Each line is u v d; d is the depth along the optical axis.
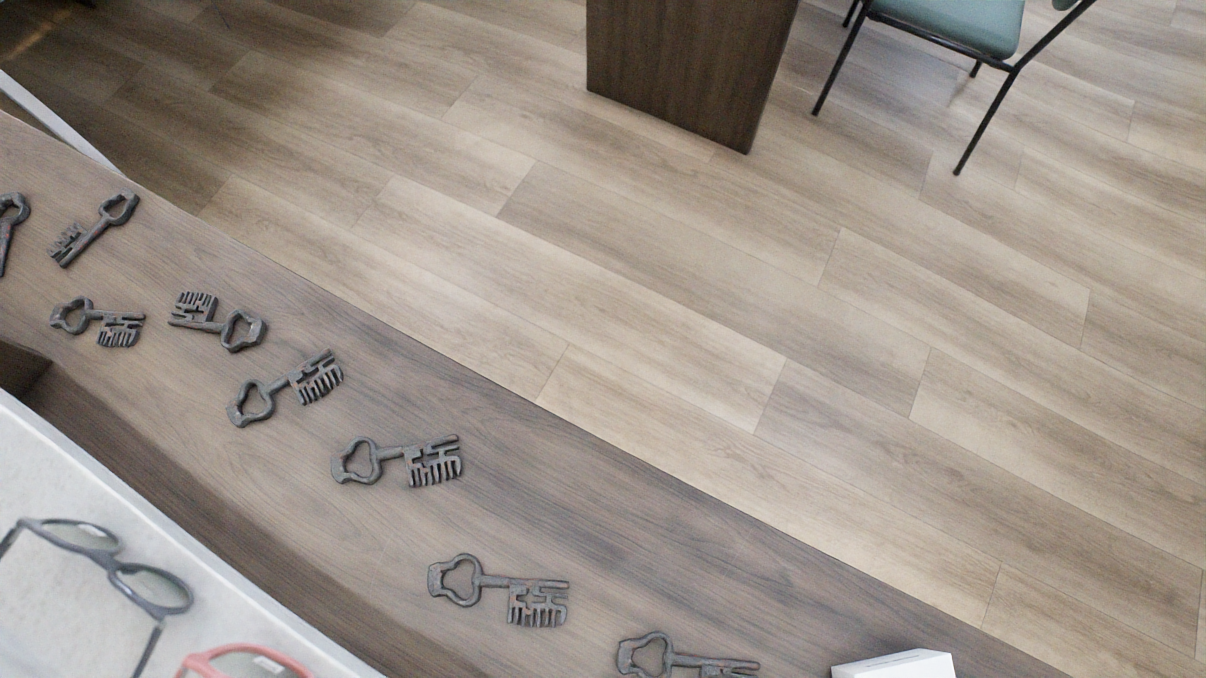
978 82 1.899
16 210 0.757
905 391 1.498
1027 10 2.046
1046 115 1.853
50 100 1.883
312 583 0.588
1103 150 1.802
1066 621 1.287
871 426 1.467
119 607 0.365
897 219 1.684
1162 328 1.565
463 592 0.588
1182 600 1.302
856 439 1.455
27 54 1.963
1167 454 1.431
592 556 0.602
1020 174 1.757
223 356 0.676
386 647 0.568
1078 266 1.638
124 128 1.830
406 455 0.627
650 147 1.763
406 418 0.651
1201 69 1.937
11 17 2.031
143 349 0.680
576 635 0.574
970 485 1.410
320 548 0.601
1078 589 1.313
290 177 1.737
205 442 0.640
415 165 1.744
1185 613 1.292
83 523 0.374
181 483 0.622
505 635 0.574
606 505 0.620
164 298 0.704
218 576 0.375
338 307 0.698
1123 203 1.724
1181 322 1.572
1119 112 1.864
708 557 0.601
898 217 1.686
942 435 1.456
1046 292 1.605
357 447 0.640
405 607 0.582
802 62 1.905
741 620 0.578
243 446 0.639
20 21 2.024
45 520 0.350
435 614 0.580
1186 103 1.880
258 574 0.590
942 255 1.643
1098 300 1.597
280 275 0.714
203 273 0.717
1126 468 1.419
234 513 0.612
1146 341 1.550
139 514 0.388
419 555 0.601
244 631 0.362
